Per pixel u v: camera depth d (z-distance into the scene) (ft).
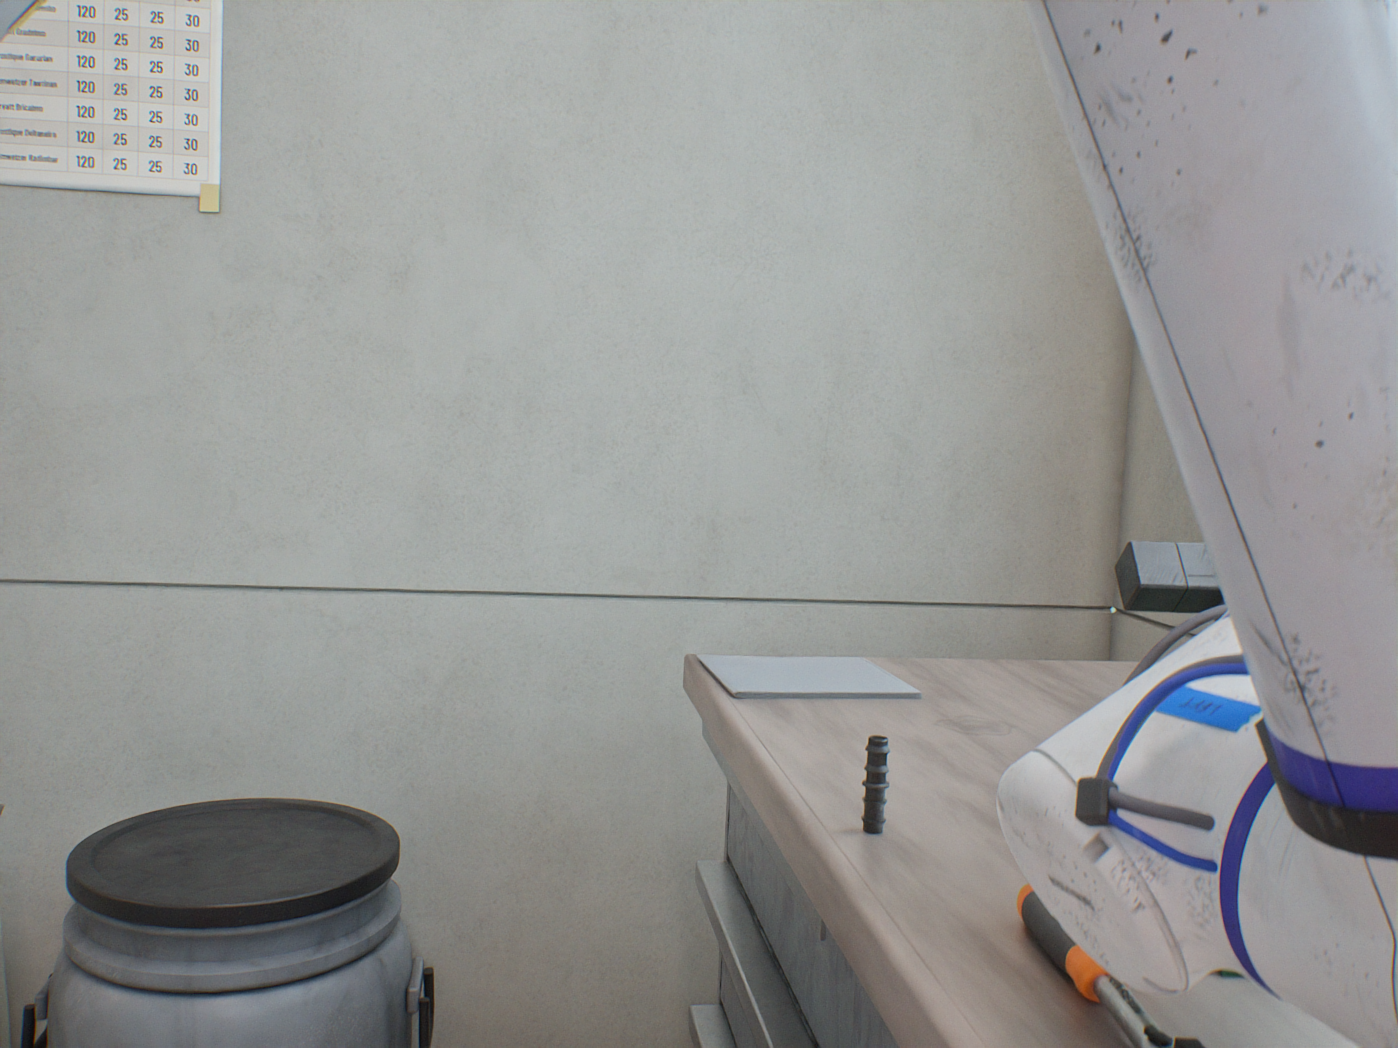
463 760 5.685
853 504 5.832
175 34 5.229
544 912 5.802
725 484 5.739
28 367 5.276
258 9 5.275
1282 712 1.108
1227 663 1.397
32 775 5.428
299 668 5.546
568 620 5.694
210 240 5.332
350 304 5.436
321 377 5.447
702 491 5.727
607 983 5.875
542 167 5.497
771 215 5.657
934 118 5.721
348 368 5.459
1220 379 0.990
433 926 5.735
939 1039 1.762
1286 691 1.087
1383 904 1.103
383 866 4.610
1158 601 2.168
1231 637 1.577
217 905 4.167
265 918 4.221
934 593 5.926
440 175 5.440
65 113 5.194
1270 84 0.884
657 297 5.619
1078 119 1.002
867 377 5.786
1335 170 0.893
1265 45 0.877
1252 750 1.356
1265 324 0.946
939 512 5.894
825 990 3.014
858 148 5.684
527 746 5.720
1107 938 1.519
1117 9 0.916
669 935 5.896
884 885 2.281
